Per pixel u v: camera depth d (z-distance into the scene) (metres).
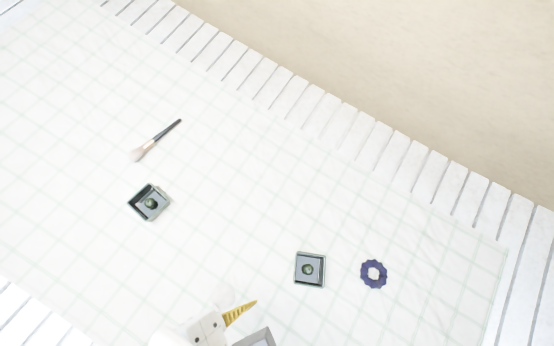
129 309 0.646
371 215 0.753
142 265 0.677
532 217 0.786
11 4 0.903
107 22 0.909
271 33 1.014
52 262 0.669
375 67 0.883
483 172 0.995
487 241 0.750
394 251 0.725
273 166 0.783
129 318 0.640
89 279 0.661
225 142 0.798
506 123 0.805
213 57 0.894
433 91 0.841
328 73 1.013
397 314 0.677
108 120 0.797
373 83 0.937
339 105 0.879
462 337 0.671
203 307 0.655
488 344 0.672
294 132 0.823
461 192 0.797
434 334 0.669
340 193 0.768
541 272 0.734
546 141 0.791
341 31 0.848
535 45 0.633
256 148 0.798
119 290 0.657
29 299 0.654
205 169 0.767
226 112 0.831
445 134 0.947
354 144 0.823
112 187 0.735
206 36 0.920
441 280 0.710
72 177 0.738
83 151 0.763
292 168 0.784
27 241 0.682
